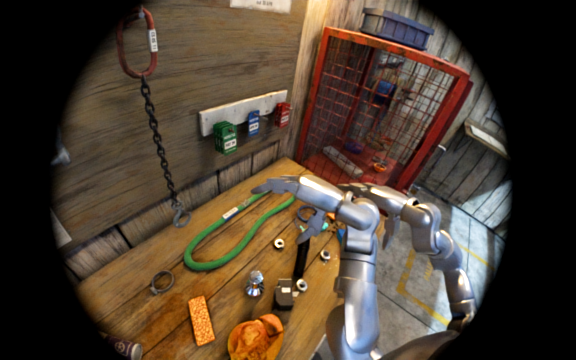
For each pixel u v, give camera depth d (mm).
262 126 794
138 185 510
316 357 1135
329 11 768
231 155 742
